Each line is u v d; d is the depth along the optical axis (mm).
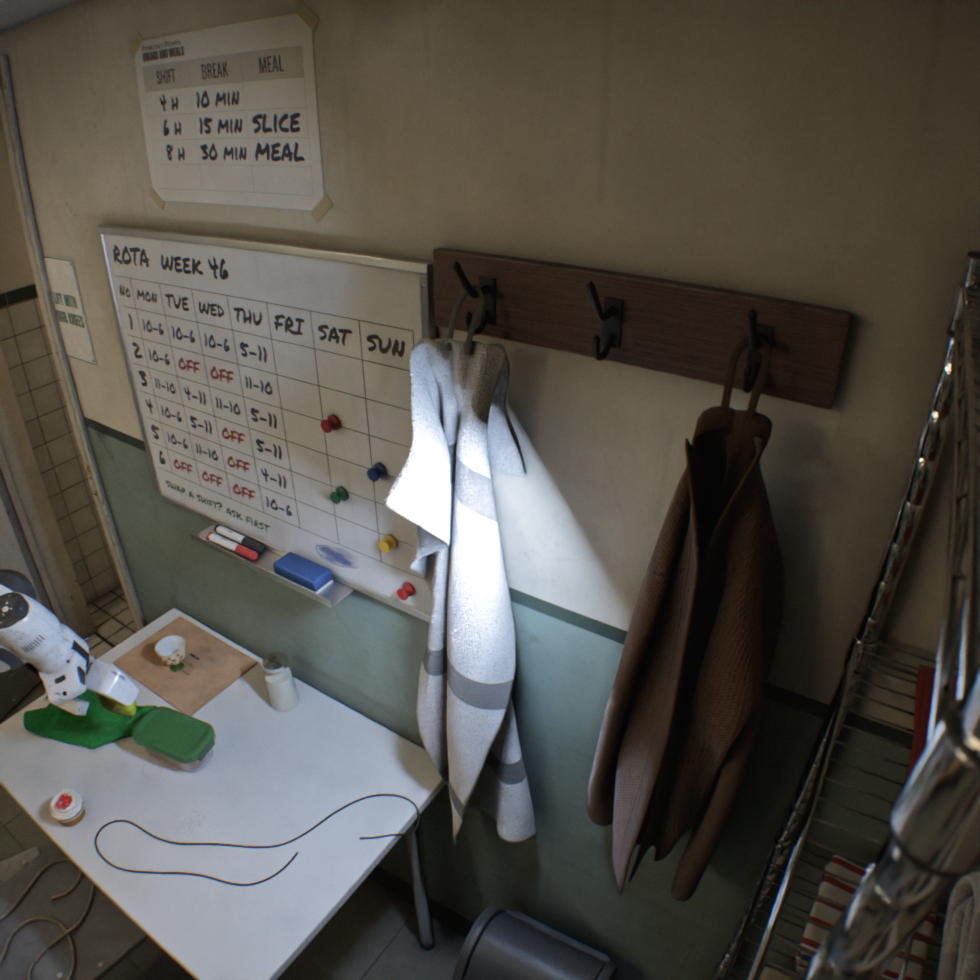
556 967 1287
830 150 620
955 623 241
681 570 772
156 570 1781
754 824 1035
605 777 1007
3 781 1297
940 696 210
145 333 1325
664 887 1221
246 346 1171
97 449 1684
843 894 839
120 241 1249
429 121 831
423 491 888
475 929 1354
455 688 1050
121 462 1637
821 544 794
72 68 1148
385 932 1766
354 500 1188
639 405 847
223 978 1002
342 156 921
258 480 1317
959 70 530
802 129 625
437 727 1186
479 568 941
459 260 870
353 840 1241
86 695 1518
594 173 754
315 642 1486
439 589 1026
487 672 1019
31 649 1058
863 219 631
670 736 852
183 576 1705
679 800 909
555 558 1022
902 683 806
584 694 1110
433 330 952
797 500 788
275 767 1380
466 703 1051
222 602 1646
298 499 1273
